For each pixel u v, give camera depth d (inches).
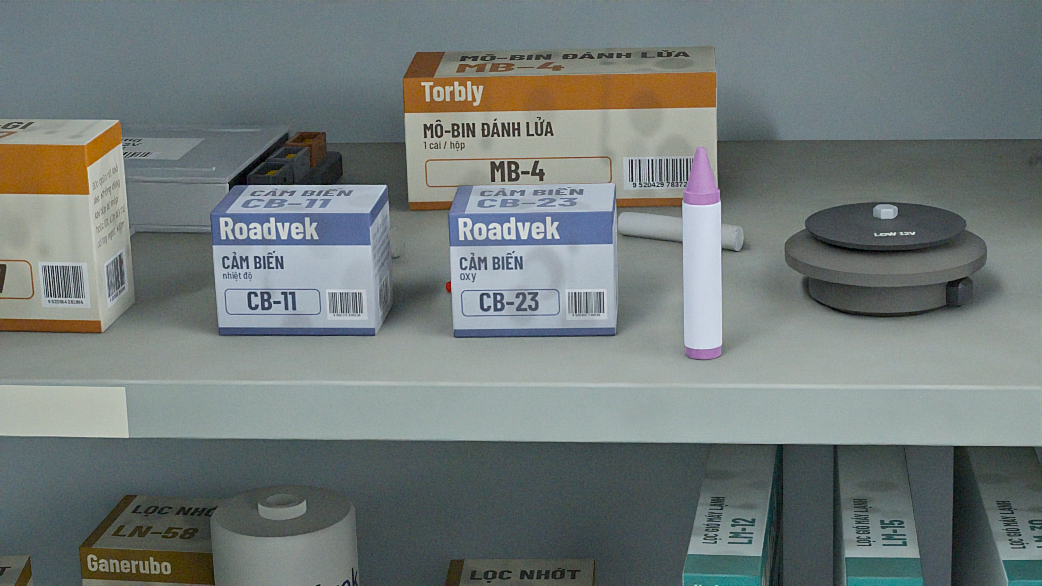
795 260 44.57
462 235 43.41
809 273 44.22
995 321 43.89
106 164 44.99
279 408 42.19
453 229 43.38
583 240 43.29
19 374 42.87
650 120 51.64
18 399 42.68
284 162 52.23
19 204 44.45
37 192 44.32
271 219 43.80
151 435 42.62
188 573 57.74
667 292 46.25
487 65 52.62
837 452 50.44
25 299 45.00
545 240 43.34
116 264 45.64
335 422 42.15
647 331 44.01
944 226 44.48
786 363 42.05
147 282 48.05
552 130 51.83
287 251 43.94
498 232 43.35
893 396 40.84
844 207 45.99
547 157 52.02
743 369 41.82
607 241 43.27
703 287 41.95
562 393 41.50
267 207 44.09
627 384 41.35
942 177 53.79
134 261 49.52
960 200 51.90
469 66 52.58
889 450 50.41
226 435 42.46
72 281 44.74
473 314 43.83
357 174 55.82
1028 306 44.67
